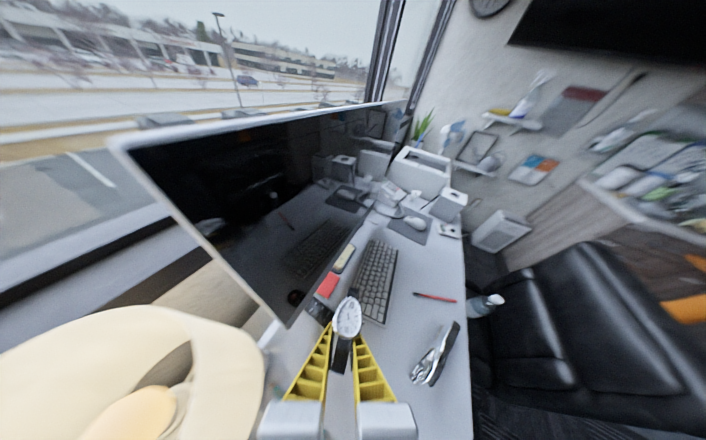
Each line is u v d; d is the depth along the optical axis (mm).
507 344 542
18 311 147
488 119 1281
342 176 236
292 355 353
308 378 101
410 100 1427
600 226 973
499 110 1187
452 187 1722
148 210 237
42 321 145
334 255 395
